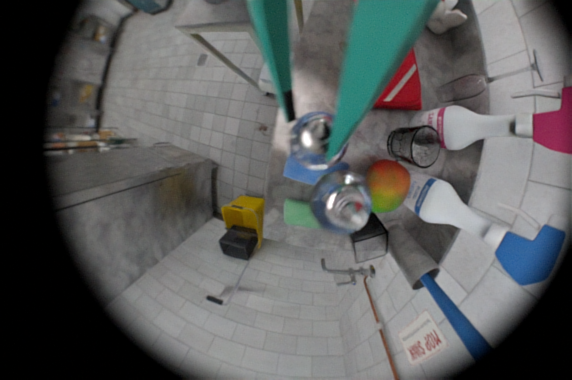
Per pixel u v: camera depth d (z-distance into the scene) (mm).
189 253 582
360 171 261
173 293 282
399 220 264
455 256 158
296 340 288
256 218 851
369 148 259
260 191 1180
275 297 527
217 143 1149
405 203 221
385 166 199
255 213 837
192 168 796
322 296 591
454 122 148
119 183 261
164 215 513
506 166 118
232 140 1152
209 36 1083
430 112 204
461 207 115
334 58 249
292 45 1120
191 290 357
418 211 179
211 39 1087
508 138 121
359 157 259
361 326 273
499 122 84
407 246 183
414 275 128
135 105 1083
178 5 1017
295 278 714
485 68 157
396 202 179
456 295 106
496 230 59
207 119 1135
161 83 1089
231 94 1130
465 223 100
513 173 103
